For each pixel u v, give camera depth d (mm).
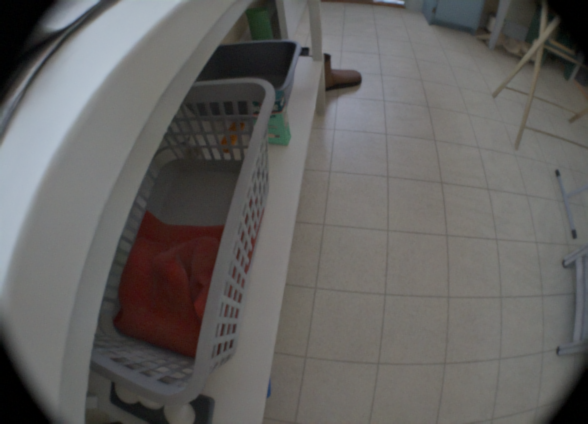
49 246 61
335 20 1773
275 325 602
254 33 1377
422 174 1097
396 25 1711
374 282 922
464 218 992
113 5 143
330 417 728
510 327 776
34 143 67
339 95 1346
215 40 203
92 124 74
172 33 106
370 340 835
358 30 1677
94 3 131
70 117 68
